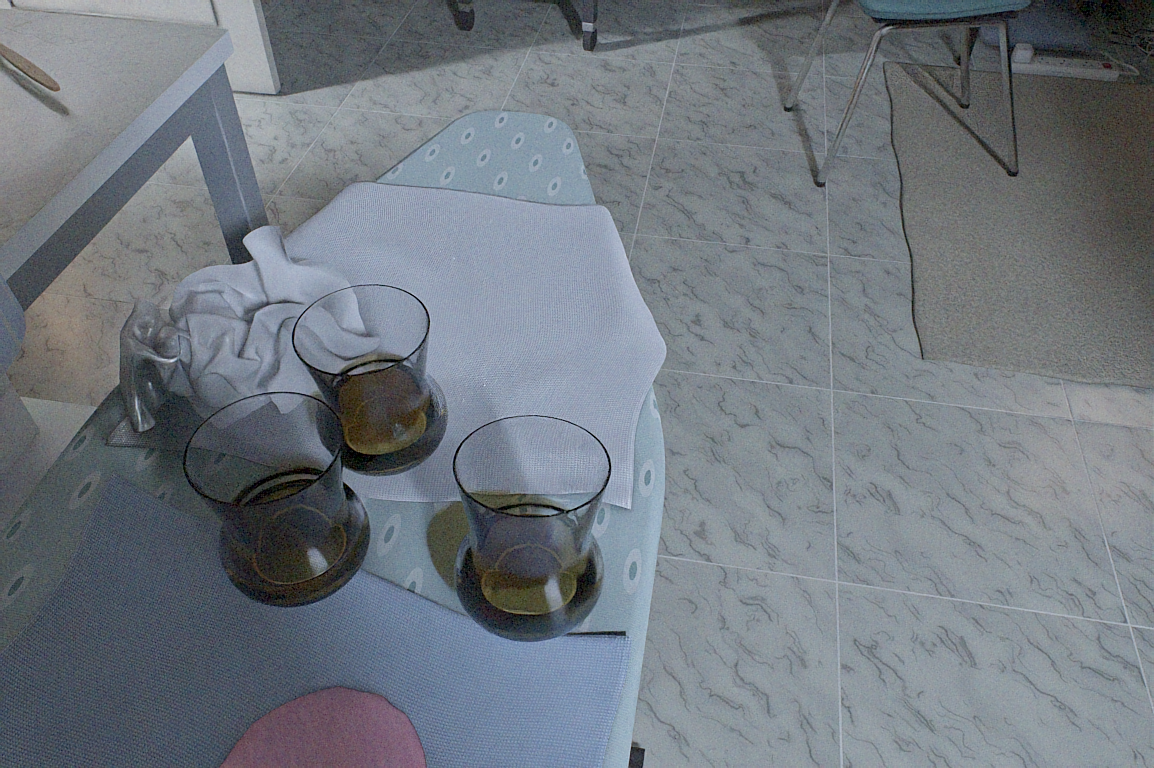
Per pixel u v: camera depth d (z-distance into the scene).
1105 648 1.417
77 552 0.471
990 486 1.640
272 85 2.602
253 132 2.490
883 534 1.564
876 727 1.325
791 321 1.954
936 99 2.637
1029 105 2.615
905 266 2.092
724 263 2.095
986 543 1.553
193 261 2.086
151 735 0.404
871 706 1.347
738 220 2.216
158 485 0.504
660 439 0.534
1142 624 1.447
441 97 2.636
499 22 2.994
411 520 0.488
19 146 0.835
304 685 0.421
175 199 2.261
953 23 2.098
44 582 0.460
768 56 2.835
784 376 1.835
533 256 0.651
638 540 0.480
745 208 2.252
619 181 2.333
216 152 1.064
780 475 1.654
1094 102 2.629
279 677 0.424
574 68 2.770
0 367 0.336
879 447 1.704
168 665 0.428
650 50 2.859
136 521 0.485
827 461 1.679
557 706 0.413
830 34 2.947
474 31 2.945
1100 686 1.372
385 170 2.361
